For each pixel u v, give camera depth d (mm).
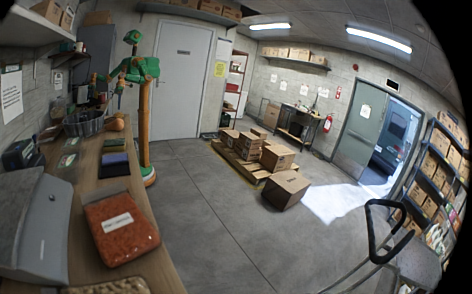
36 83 489
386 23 537
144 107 1454
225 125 3734
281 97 4248
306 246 1328
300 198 1933
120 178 479
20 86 322
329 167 3069
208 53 2394
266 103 4781
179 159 2397
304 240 1395
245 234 1429
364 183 2714
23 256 101
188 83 2546
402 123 2388
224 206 1720
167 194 1735
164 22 1779
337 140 3035
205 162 2438
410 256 210
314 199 2018
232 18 1887
